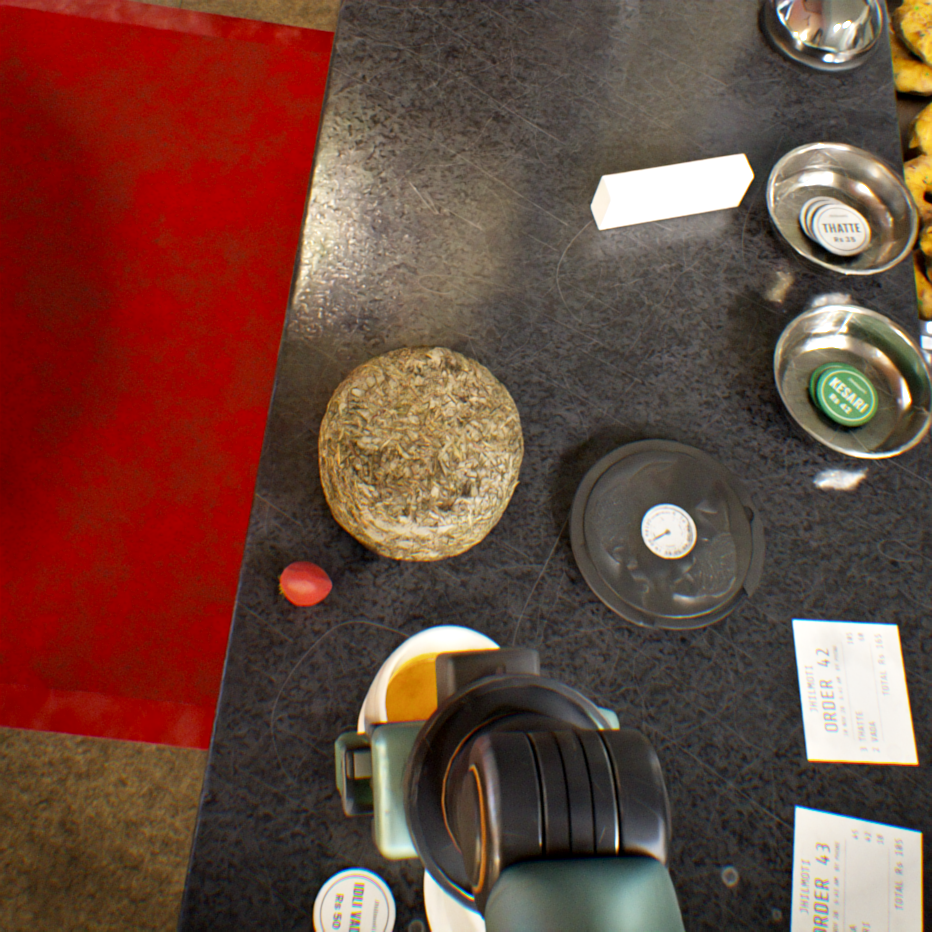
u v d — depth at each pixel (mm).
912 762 743
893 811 728
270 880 669
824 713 750
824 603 783
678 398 839
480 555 769
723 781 724
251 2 2274
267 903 664
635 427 824
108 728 1656
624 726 732
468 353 834
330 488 741
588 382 836
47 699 1661
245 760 696
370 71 936
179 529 1793
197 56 2195
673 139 942
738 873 701
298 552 756
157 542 1780
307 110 2171
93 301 1946
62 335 1912
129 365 1903
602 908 329
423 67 944
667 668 751
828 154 926
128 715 1665
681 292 879
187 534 1791
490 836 352
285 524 763
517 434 753
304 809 688
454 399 757
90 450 1831
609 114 946
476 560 768
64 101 2115
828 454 833
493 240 879
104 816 1607
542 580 767
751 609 775
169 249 2006
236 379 1914
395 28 959
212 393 1898
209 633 1729
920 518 820
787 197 929
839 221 913
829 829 719
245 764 695
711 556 772
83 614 1720
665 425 828
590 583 755
